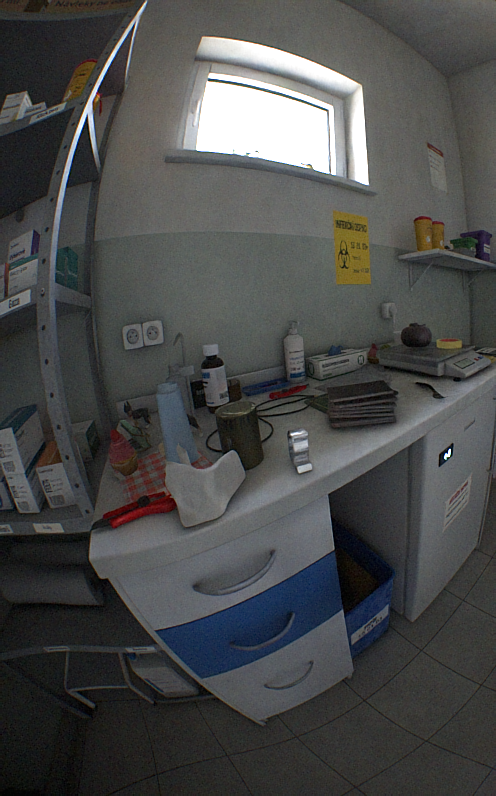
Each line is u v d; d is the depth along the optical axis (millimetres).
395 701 489
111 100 393
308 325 1066
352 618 634
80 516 258
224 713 332
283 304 984
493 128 1548
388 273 1350
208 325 805
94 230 483
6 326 184
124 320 617
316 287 1075
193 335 773
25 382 345
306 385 891
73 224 442
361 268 1224
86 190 449
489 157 1643
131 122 495
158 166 612
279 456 473
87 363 537
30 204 259
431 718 384
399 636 774
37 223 315
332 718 421
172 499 317
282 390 816
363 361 1090
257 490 374
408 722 385
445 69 1580
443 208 1671
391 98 1268
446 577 929
